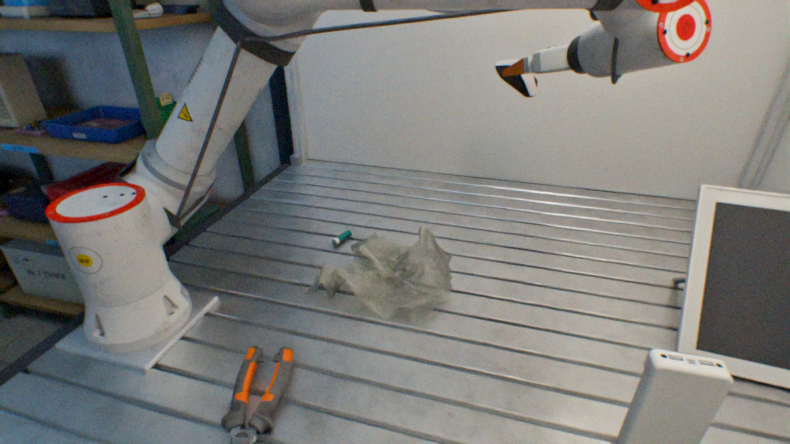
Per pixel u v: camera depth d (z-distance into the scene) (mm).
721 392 422
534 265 833
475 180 1185
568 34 981
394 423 537
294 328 684
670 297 747
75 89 1719
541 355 639
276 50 576
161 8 1244
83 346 638
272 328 692
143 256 605
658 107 1000
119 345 620
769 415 545
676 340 658
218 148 670
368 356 633
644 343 653
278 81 1479
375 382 596
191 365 619
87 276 580
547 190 1127
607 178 1107
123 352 626
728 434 522
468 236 927
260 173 1674
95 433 526
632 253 867
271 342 658
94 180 1583
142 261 605
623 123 1036
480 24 1022
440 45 1069
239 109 633
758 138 964
